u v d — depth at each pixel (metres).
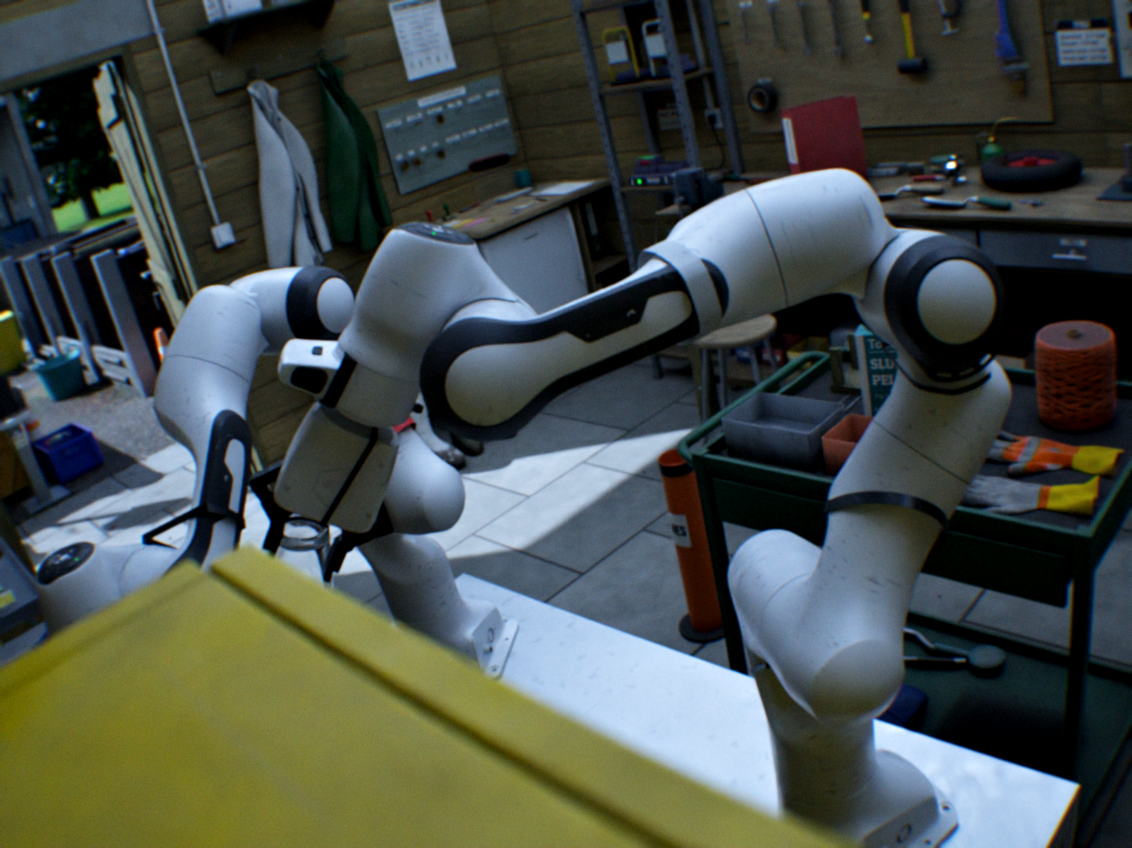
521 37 4.690
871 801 0.956
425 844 0.169
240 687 0.229
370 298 0.833
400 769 0.190
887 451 0.837
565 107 4.696
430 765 0.189
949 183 3.145
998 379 0.811
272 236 4.103
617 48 3.967
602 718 1.364
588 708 1.391
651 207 4.585
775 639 0.864
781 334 3.980
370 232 4.352
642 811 0.168
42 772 0.212
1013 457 1.577
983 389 0.807
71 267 7.213
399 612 1.446
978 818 1.021
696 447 3.851
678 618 2.849
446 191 4.774
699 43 3.933
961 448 0.812
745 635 0.958
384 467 0.904
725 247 0.785
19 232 13.279
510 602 1.703
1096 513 1.383
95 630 0.273
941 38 3.155
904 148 3.489
